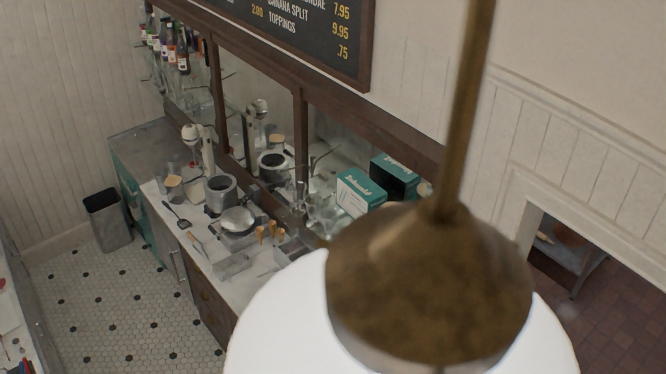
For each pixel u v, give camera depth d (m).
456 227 0.270
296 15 2.010
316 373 0.310
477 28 0.206
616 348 3.346
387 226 0.296
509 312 0.276
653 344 3.347
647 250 1.164
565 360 0.346
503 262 0.292
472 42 0.210
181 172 3.323
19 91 3.137
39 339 2.579
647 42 0.989
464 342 0.262
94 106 3.595
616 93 1.107
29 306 2.841
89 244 4.120
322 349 0.318
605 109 1.149
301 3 1.950
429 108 1.661
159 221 3.190
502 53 1.339
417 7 1.519
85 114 3.577
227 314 2.734
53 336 3.361
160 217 3.114
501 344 0.266
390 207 0.343
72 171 3.737
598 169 1.231
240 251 2.791
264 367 0.333
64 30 3.143
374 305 0.276
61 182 3.716
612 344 3.377
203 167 3.129
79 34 3.231
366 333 0.272
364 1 1.642
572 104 1.201
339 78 1.928
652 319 3.535
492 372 0.299
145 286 3.789
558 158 1.325
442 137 1.666
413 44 1.600
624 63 1.058
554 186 1.357
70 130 3.557
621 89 1.092
